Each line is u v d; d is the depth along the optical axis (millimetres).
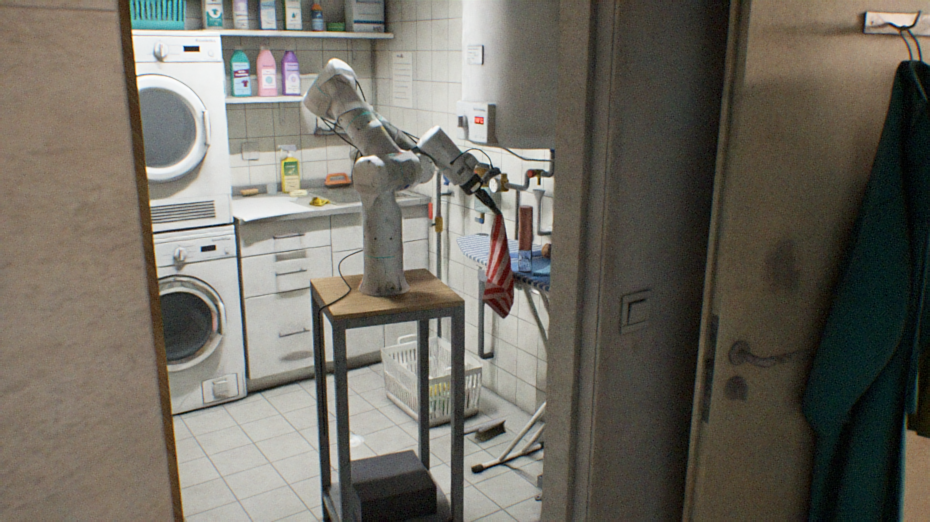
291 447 3260
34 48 834
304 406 3641
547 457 1756
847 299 1532
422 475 2581
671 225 1650
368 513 2447
